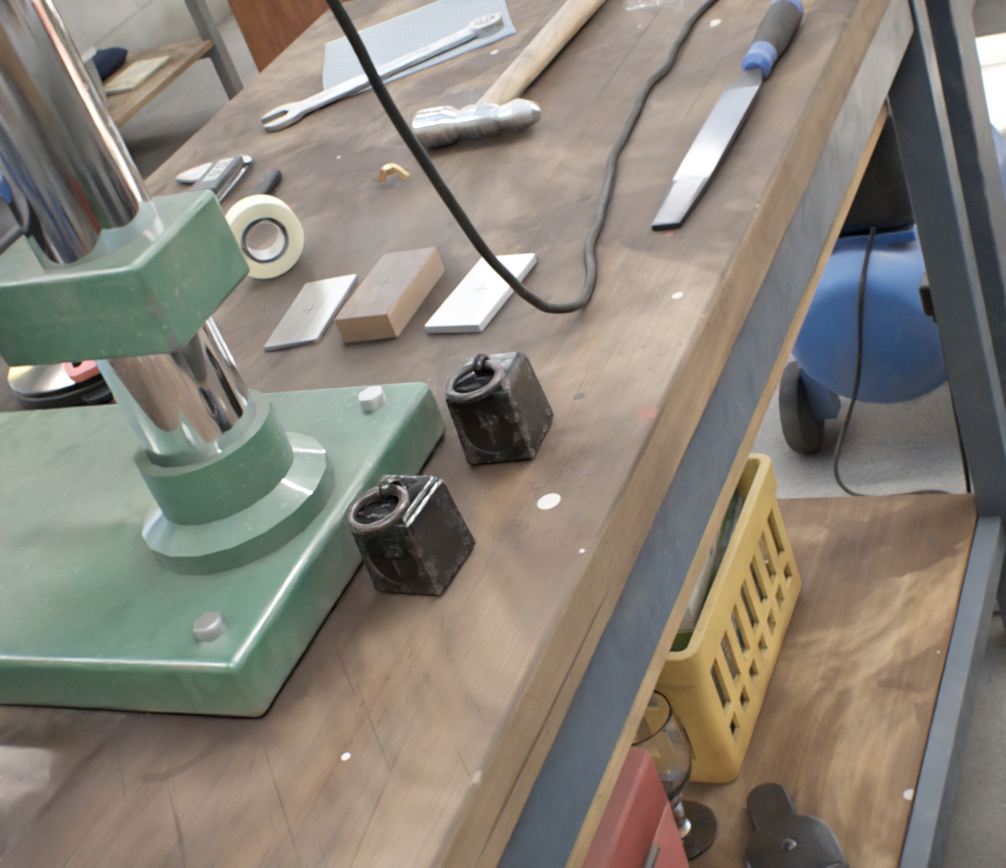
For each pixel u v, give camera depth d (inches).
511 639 27.23
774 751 58.71
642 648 31.73
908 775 55.65
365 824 24.69
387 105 28.52
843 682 60.42
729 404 36.67
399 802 24.84
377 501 28.87
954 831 62.79
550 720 26.89
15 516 34.19
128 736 28.66
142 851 25.94
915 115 55.86
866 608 63.35
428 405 32.90
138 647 28.39
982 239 61.81
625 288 36.31
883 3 48.33
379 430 31.90
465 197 43.85
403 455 31.97
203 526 29.59
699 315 34.17
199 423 28.80
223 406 29.00
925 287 65.17
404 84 53.66
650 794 49.41
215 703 27.80
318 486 30.05
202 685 27.60
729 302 35.41
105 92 166.19
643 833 48.81
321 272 42.95
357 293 39.32
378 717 26.72
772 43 43.65
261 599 28.32
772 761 58.34
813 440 85.58
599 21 52.21
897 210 74.44
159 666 27.84
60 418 37.55
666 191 39.81
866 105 48.17
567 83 48.48
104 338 27.41
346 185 47.70
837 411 85.02
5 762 29.28
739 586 58.52
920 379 77.86
